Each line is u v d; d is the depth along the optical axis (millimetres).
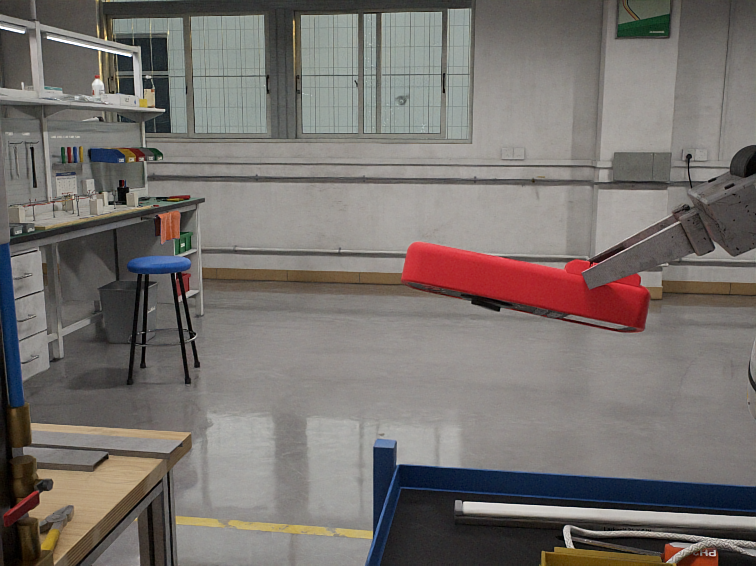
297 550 2360
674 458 3043
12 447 583
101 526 866
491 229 6384
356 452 3091
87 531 838
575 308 554
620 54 5721
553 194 6262
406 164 6389
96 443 1052
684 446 3161
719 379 4035
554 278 558
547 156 6216
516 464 2983
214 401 3679
